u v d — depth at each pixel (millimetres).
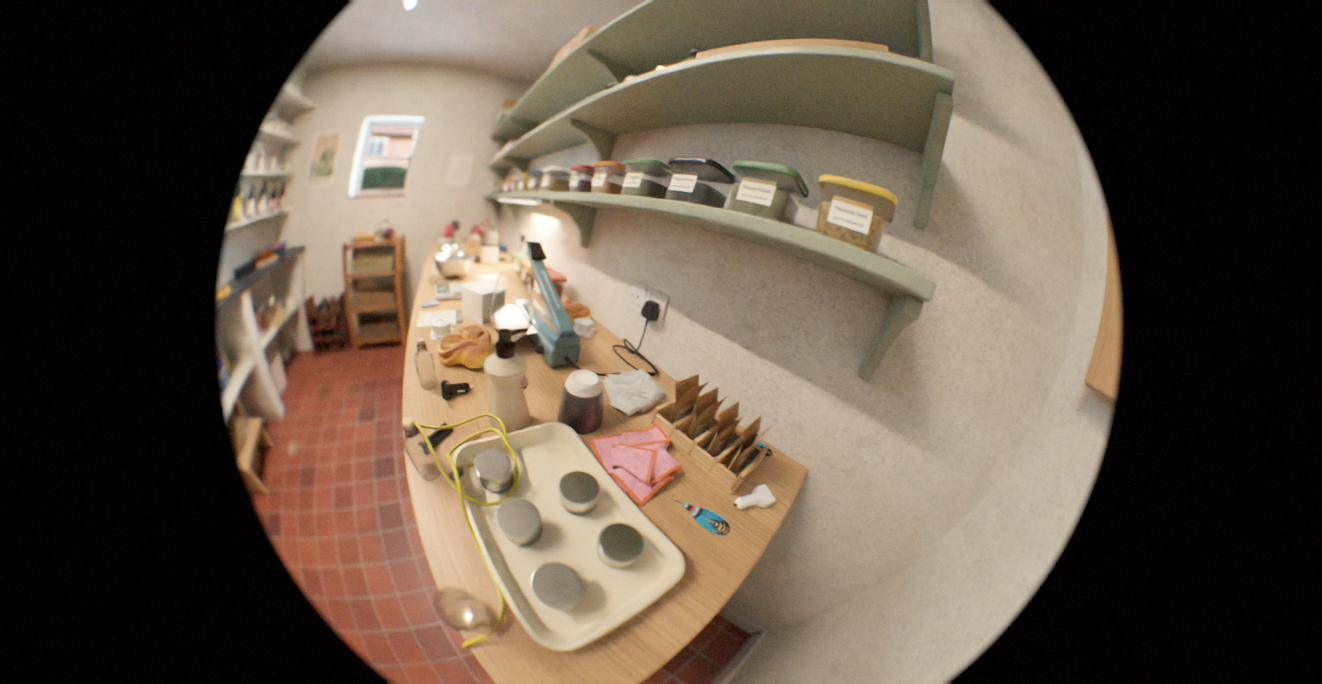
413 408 291
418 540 462
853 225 249
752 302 517
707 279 584
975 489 179
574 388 390
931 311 284
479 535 167
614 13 674
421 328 494
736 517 318
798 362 461
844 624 236
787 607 438
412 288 1576
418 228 1433
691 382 479
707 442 442
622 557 202
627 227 750
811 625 331
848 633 193
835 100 252
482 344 478
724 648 442
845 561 356
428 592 290
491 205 1876
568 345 561
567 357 567
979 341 217
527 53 997
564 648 89
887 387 345
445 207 1553
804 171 405
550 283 618
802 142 394
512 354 324
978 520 133
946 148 199
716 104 412
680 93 399
